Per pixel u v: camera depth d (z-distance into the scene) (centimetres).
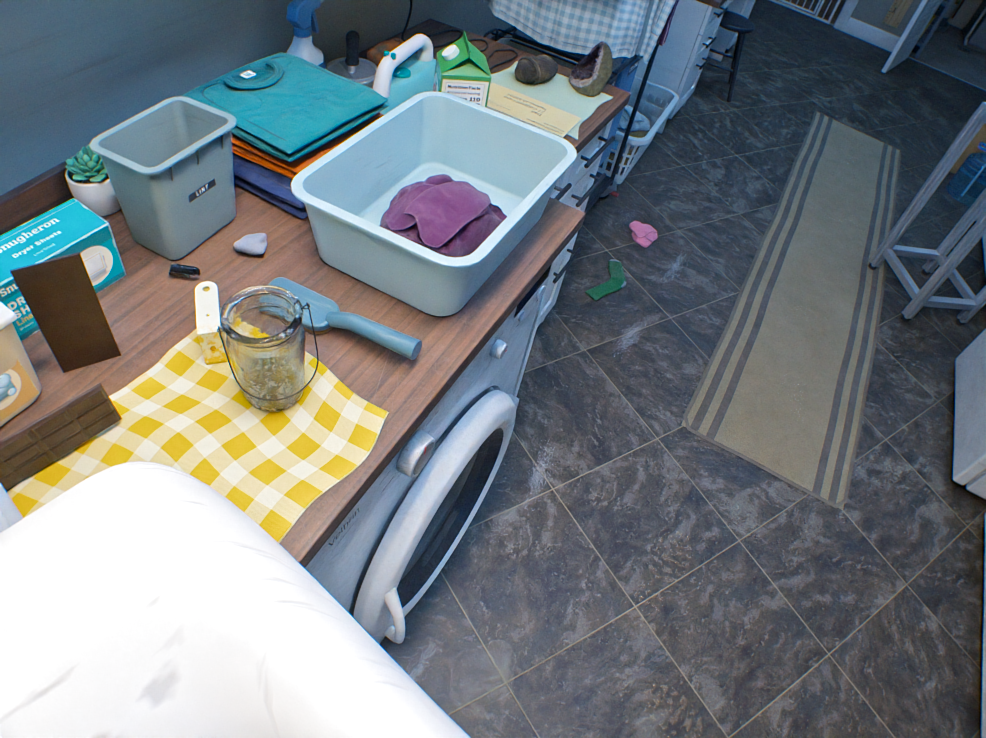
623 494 193.8
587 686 155.7
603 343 232.5
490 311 92.9
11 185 92.1
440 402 93.4
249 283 88.9
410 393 81.5
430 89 140.7
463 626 161.0
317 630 12.8
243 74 104.6
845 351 252.1
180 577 12.3
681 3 290.6
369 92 106.2
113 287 84.4
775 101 399.9
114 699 11.0
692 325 246.5
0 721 10.1
